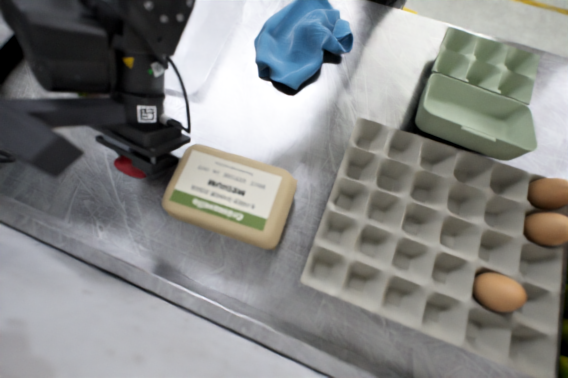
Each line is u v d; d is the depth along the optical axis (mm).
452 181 315
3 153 351
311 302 303
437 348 288
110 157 360
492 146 310
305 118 376
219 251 321
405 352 287
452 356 286
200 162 281
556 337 264
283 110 380
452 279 301
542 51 409
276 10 439
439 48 412
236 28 428
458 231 317
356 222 301
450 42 397
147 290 273
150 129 285
